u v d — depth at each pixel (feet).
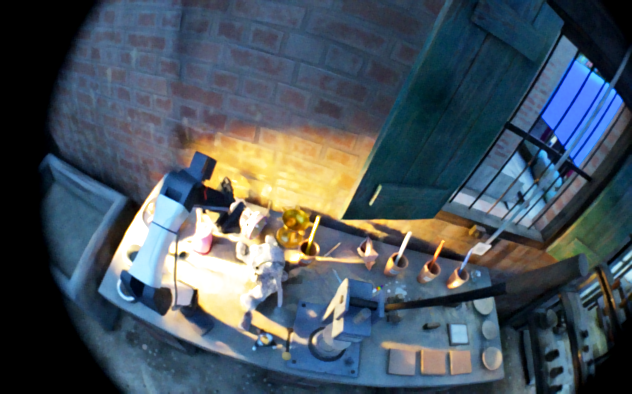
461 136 2.638
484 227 4.002
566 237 3.797
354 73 2.680
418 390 3.717
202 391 3.570
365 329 2.158
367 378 2.650
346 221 4.108
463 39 1.848
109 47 2.361
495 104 2.425
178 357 3.863
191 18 2.269
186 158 3.547
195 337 2.324
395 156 2.615
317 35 2.440
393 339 3.128
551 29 1.850
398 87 2.746
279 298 2.739
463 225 3.995
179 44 2.464
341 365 2.649
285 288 3.190
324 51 2.550
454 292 3.961
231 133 3.233
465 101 2.319
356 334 2.110
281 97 2.900
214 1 2.166
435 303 1.551
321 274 3.504
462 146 2.751
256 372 4.333
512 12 1.643
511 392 5.194
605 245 3.453
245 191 3.860
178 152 3.494
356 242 4.074
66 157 3.779
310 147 3.303
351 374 2.597
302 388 4.275
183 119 3.133
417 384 2.721
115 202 3.776
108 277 2.236
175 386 3.377
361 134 3.148
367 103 2.895
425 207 3.401
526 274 0.953
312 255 3.489
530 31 1.792
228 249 3.266
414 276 3.962
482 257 4.537
